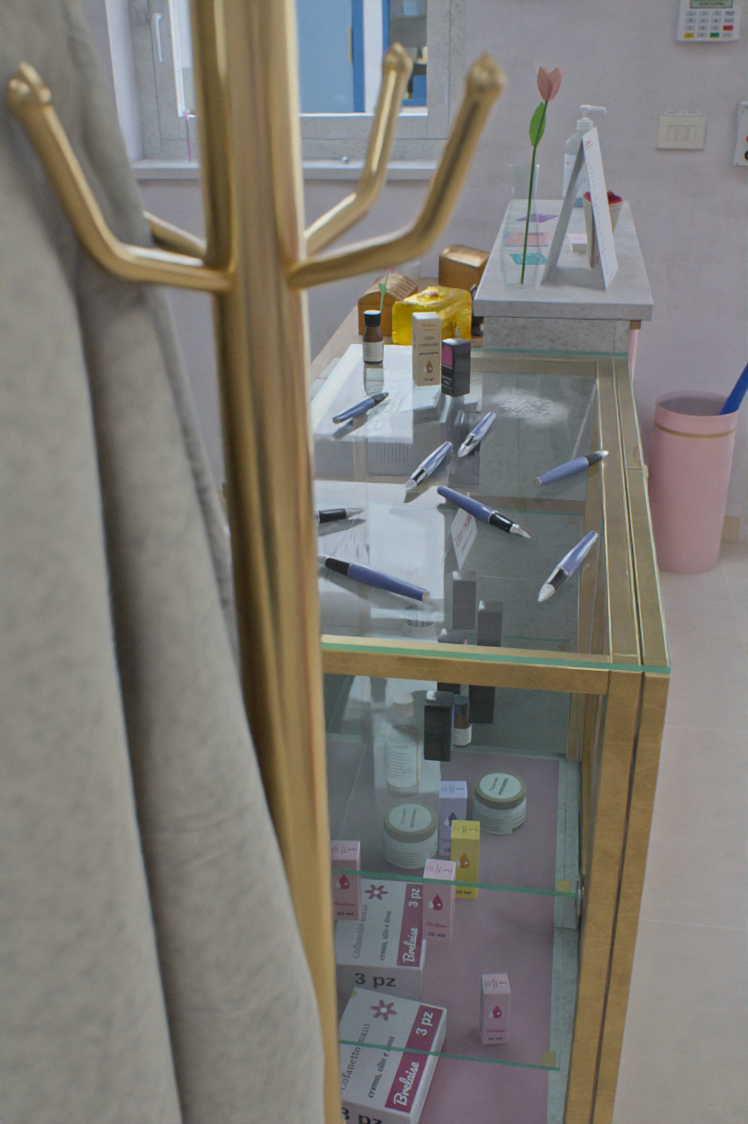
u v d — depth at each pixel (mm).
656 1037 1688
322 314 3163
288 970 454
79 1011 371
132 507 367
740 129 2728
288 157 362
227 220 366
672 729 2411
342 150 3113
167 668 386
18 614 321
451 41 2938
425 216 337
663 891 1969
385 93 424
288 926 450
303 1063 482
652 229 2908
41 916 352
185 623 383
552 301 1511
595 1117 994
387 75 423
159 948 427
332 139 3104
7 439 309
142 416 363
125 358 359
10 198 302
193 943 426
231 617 469
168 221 3116
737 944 1853
